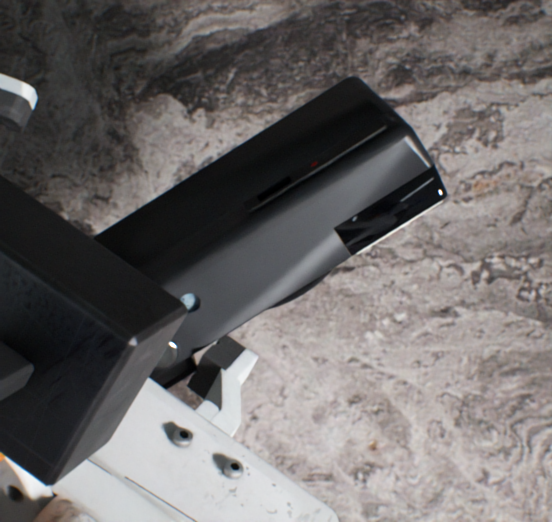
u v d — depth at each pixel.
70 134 0.530
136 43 0.540
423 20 0.538
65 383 0.260
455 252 0.512
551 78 0.529
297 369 0.502
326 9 0.541
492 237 0.513
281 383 0.501
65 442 0.264
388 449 0.493
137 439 0.341
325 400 0.499
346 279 0.511
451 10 0.539
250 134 0.528
